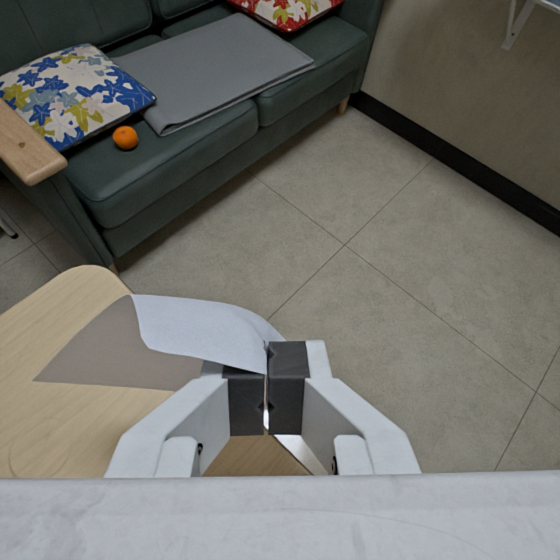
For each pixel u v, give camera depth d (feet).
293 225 4.838
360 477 0.177
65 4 3.473
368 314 4.301
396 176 5.419
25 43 3.406
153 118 3.432
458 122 5.103
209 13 4.602
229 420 0.293
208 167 4.064
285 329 4.133
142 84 3.724
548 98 4.205
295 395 0.286
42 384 1.378
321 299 4.348
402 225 4.981
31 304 1.526
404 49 4.977
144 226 3.873
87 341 0.607
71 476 1.243
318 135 5.716
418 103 5.329
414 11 4.592
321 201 5.073
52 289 1.565
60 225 3.217
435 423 3.764
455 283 4.600
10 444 1.273
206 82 3.820
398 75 5.268
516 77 4.292
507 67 4.291
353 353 4.059
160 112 3.471
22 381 1.377
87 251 3.444
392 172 5.452
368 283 4.503
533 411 3.899
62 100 3.132
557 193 4.790
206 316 0.300
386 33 5.005
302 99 4.371
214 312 0.311
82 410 1.346
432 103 5.187
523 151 4.755
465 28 4.332
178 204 4.075
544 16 3.773
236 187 5.077
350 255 4.680
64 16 3.519
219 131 3.661
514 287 4.641
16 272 4.211
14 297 4.064
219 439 0.283
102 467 1.263
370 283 4.505
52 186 2.737
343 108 5.888
